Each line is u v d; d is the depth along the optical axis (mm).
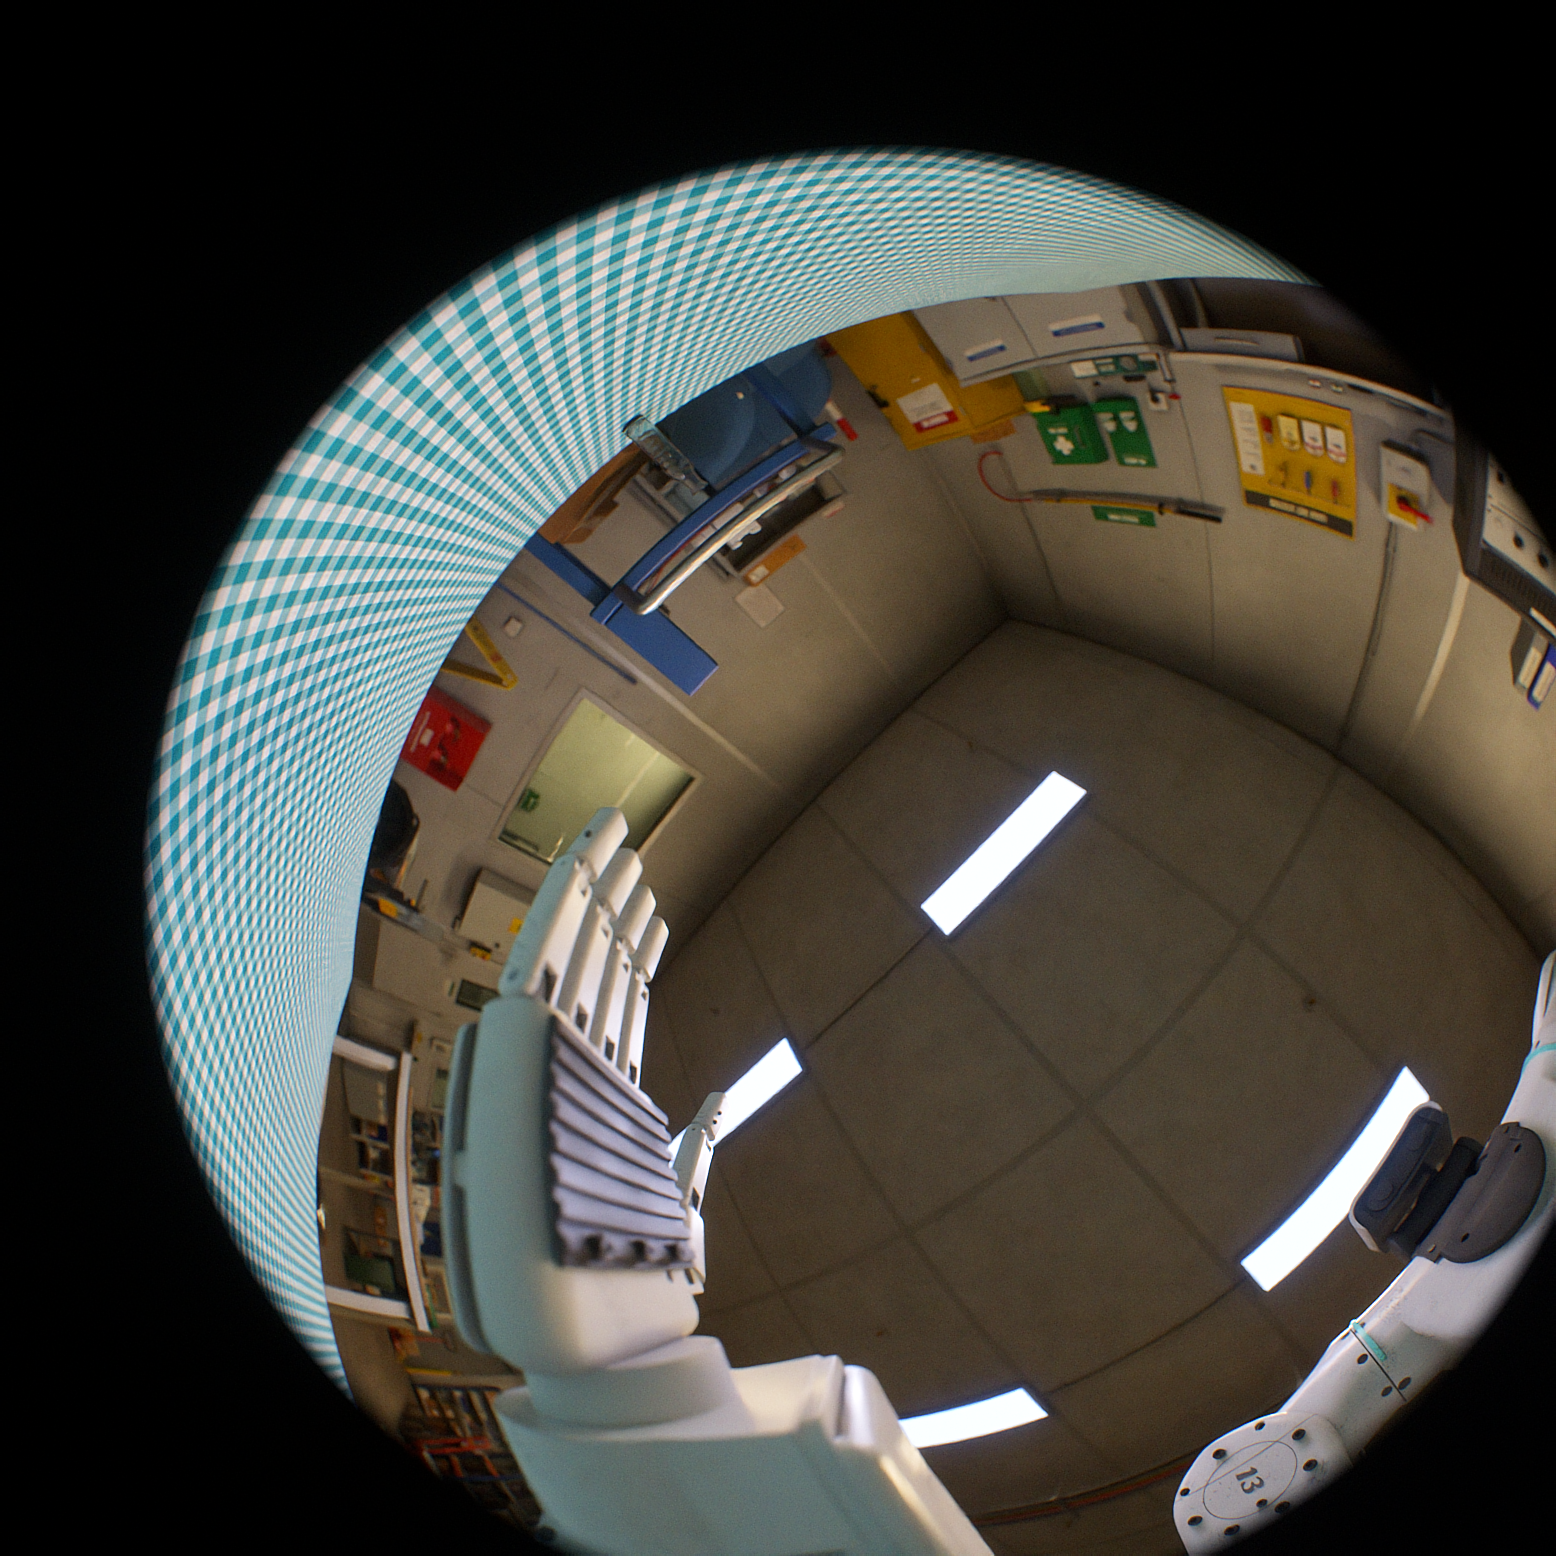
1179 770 2023
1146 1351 875
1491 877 582
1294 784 1598
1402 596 498
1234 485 833
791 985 2828
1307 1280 636
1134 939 1851
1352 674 1033
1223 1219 1069
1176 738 2095
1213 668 1928
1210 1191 1170
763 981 2974
